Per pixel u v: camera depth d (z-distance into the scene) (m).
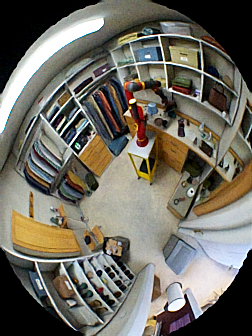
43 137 1.082
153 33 0.359
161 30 0.318
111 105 1.825
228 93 0.284
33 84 0.327
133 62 0.907
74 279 0.561
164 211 1.666
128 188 2.146
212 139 0.947
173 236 1.249
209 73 0.313
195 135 1.096
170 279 0.988
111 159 2.541
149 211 1.777
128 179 2.239
